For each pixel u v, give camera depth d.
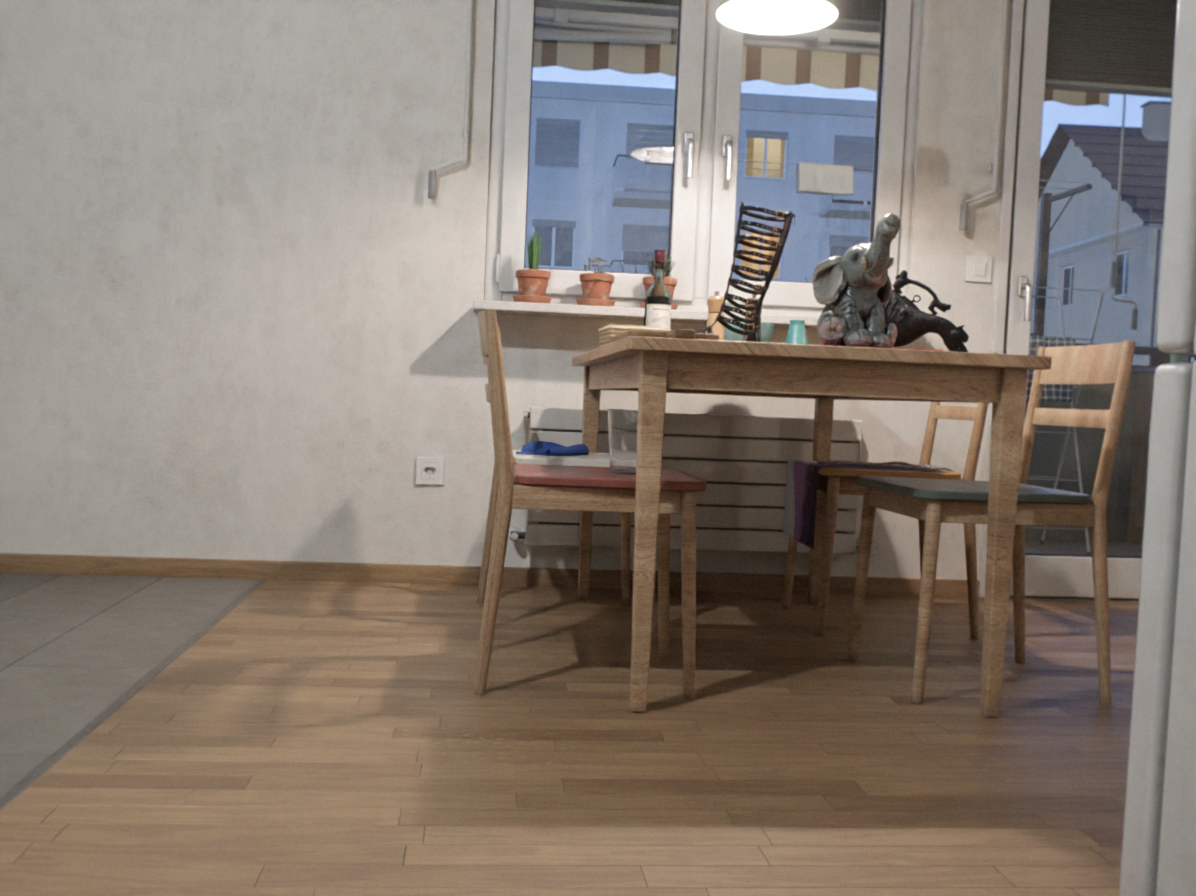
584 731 2.155
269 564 3.669
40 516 3.604
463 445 3.720
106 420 3.608
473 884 1.464
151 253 3.594
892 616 3.489
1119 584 3.964
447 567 3.725
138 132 3.570
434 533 3.726
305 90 3.612
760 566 3.837
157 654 2.613
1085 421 2.647
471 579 3.734
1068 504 2.498
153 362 3.612
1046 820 1.782
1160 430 1.081
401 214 3.661
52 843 1.534
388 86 3.636
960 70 3.811
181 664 2.530
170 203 3.591
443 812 1.710
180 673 2.453
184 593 3.375
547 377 3.734
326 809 1.701
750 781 1.909
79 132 3.553
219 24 3.576
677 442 3.711
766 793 1.853
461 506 3.730
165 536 3.645
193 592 3.397
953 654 2.978
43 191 3.552
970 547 3.172
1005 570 2.348
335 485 3.687
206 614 3.085
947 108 3.814
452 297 3.691
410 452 3.705
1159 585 1.074
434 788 1.811
